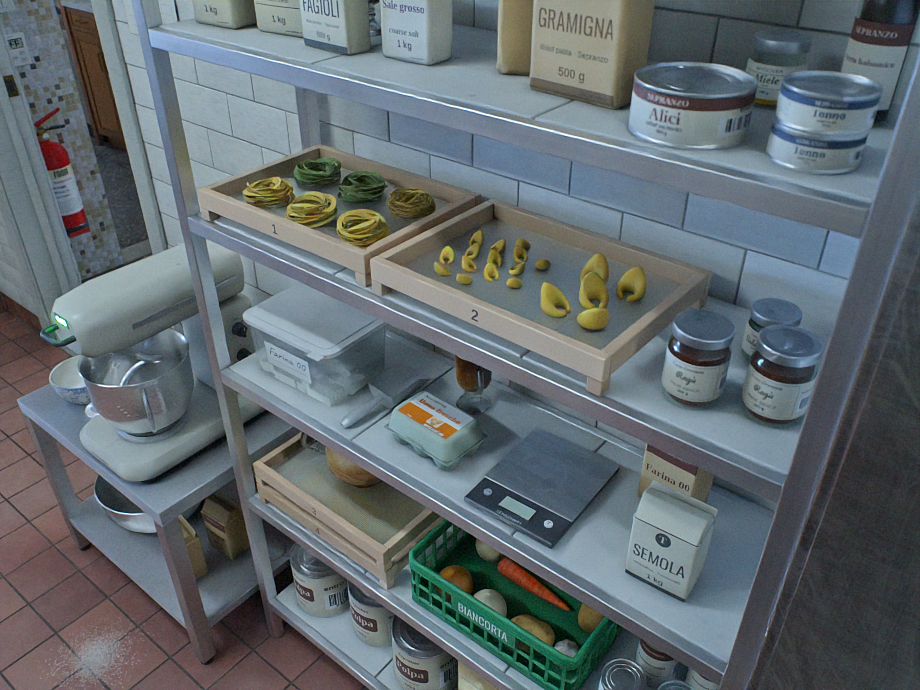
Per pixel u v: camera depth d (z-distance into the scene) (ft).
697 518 3.493
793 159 2.401
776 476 2.819
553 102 2.984
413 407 4.553
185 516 7.177
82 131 11.327
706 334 2.970
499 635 4.608
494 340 3.534
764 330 2.987
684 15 3.406
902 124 2.047
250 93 5.569
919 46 2.915
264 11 3.849
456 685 5.934
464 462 4.506
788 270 3.612
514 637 4.517
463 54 3.576
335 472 5.488
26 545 7.750
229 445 5.674
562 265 3.916
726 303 3.814
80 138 11.344
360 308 3.922
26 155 9.362
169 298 5.575
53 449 7.001
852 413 2.401
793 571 2.811
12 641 6.852
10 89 9.003
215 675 6.583
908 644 2.614
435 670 5.669
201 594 6.684
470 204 4.390
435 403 4.584
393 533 5.491
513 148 4.307
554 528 4.017
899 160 2.088
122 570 6.978
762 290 3.737
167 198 6.981
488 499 4.186
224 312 6.048
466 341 3.539
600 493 4.302
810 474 2.687
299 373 4.937
